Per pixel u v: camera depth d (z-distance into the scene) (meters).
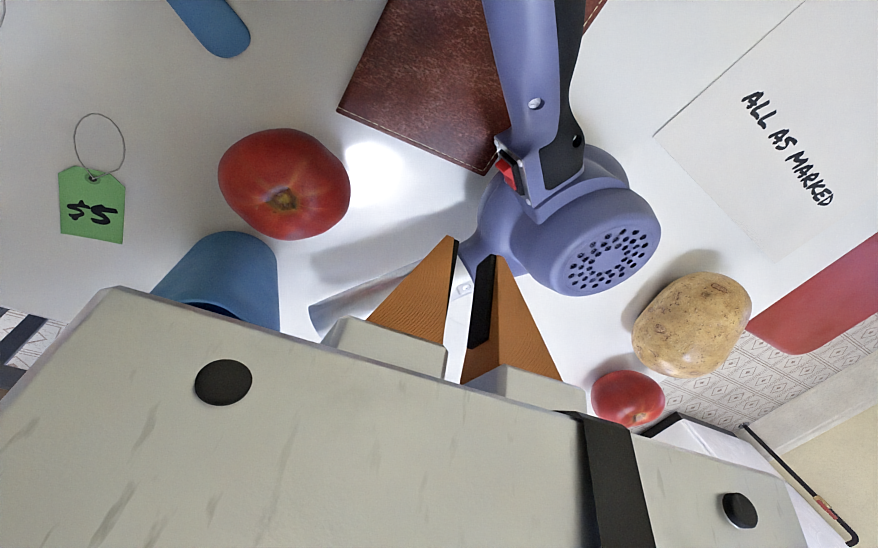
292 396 0.054
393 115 0.238
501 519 0.057
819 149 0.309
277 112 0.233
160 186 0.246
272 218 0.213
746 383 2.015
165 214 0.257
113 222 0.254
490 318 0.111
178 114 0.225
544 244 0.212
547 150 0.185
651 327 0.345
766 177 0.316
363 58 0.219
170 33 0.204
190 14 0.196
